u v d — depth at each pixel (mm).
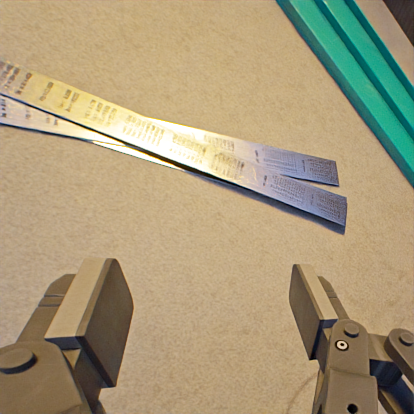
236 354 185
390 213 272
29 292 145
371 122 274
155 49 197
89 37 179
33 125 157
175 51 203
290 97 242
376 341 89
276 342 199
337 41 275
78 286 69
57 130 161
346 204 241
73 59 173
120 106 180
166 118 192
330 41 271
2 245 144
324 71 266
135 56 190
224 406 176
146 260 171
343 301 230
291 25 257
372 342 88
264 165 217
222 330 184
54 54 169
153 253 174
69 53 173
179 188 187
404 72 322
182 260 180
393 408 88
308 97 251
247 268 199
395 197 279
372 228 258
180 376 169
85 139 167
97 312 67
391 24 327
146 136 180
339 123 263
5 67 155
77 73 173
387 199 273
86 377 62
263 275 203
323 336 87
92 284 71
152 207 178
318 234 230
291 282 113
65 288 72
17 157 153
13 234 146
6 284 142
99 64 179
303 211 228
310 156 237
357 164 264
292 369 200
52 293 70
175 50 203
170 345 169
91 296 68
